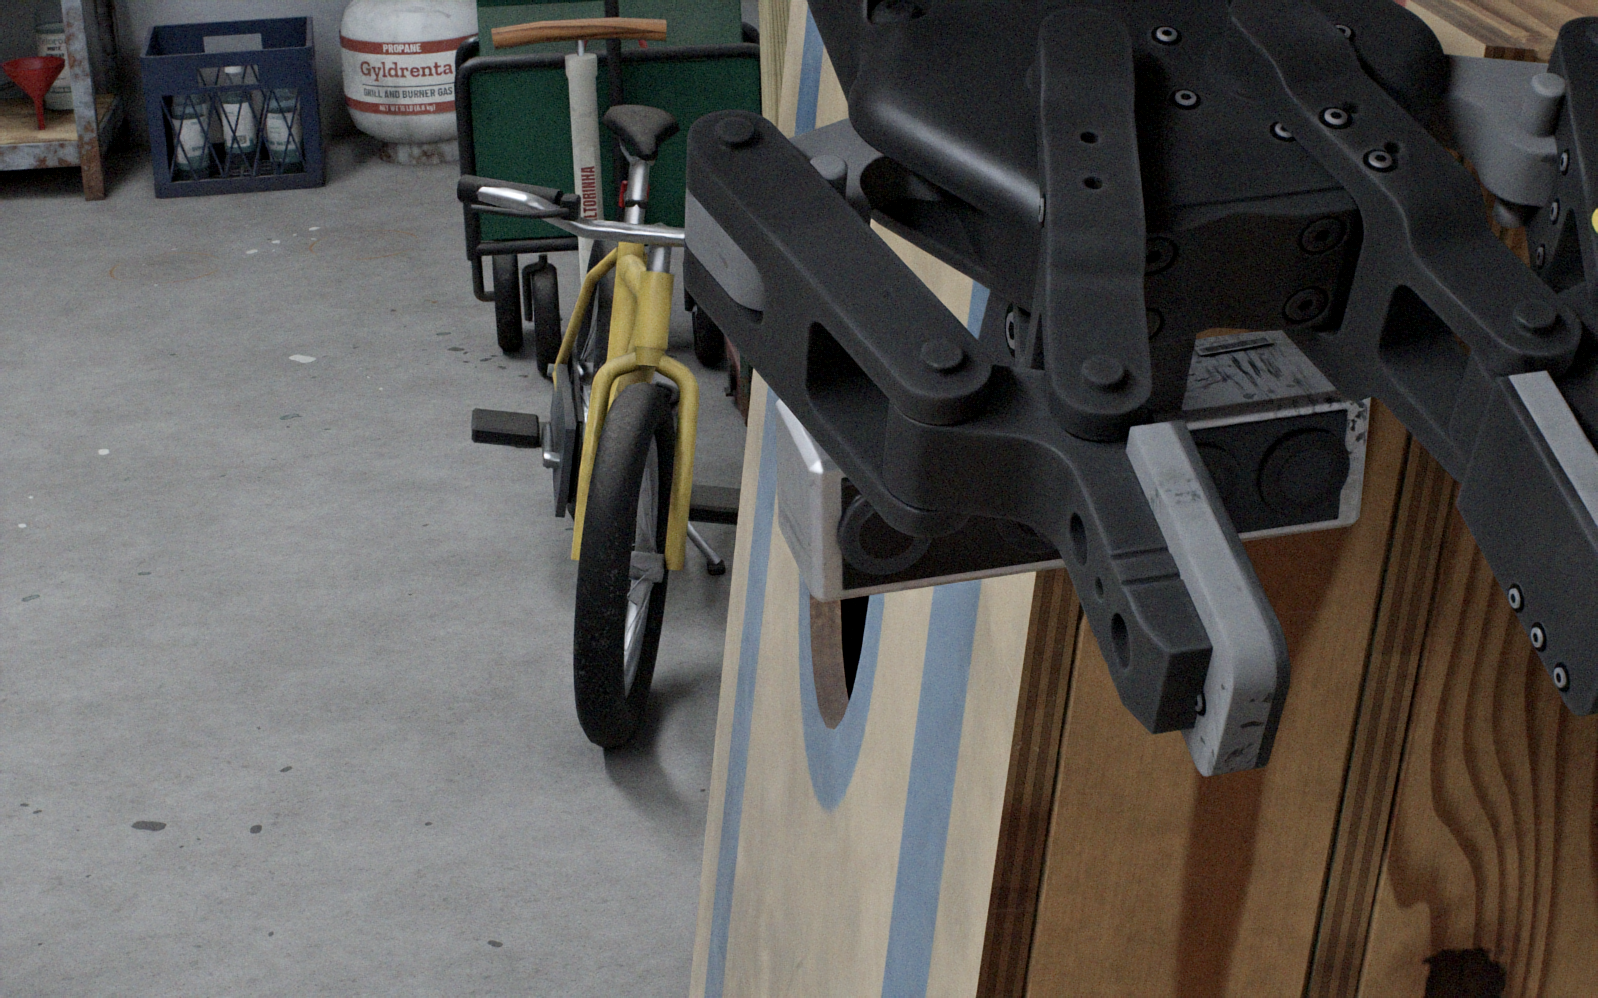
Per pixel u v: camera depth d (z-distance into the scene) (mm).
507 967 2669
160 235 5227
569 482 3409
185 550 3716
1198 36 379
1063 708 701
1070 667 699
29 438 4163
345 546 3710
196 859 2895
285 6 5849
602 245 3623
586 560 2885
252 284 4898
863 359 334
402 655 3368
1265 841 720
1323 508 440
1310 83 363
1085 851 716
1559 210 371
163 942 2736
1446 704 712
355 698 3257
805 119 1173
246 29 5714
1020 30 378
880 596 913
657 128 3445
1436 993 742
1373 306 359
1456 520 694
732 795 1284
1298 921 730
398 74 5559
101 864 2892
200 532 3776
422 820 2961
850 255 343
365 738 3155
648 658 3196
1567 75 376
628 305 3448
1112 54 362
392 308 4733
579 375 3694
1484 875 731
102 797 3037
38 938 2751
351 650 3388
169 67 5401
